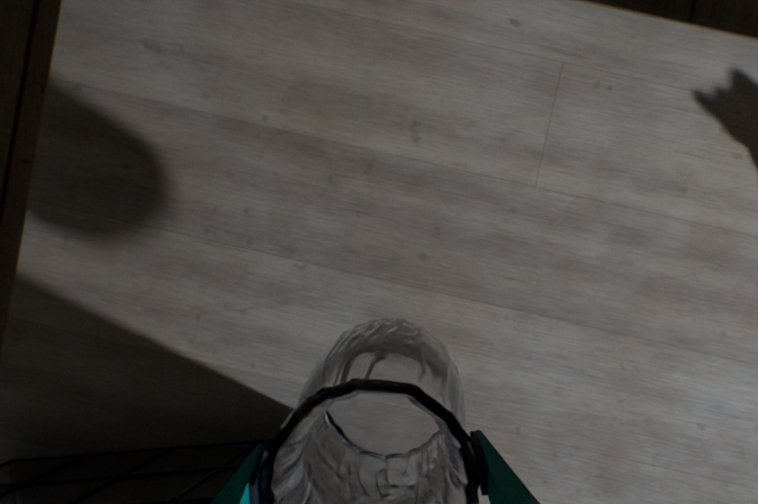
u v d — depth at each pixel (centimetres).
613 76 54.7
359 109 55.5
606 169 55.2
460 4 54.6
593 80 54.7
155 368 57.5
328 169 55.9
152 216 56.6
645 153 55.0
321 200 56.1
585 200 55.4
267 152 55.9
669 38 54.3
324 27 55.1
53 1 130.1
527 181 55.5
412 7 54.8
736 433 56.4
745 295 55.6
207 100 55.8
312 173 55.9
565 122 55.0
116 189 56.5
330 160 55.8
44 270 57.2
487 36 54.7
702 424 56.4
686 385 56.2
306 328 56.9
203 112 55.8
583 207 55.5
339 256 56.3
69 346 57.6
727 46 54.2
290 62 55.4
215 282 56.8
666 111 54.7
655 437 56.6
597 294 55.9
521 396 56.7
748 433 56.4
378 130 55.5
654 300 55.8
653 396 56.4
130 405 57.8
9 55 131.0
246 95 55.6
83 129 56.2
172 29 55.4
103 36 55.7
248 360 57.2
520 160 55.4
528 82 54.9
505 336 56.4
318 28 55.1
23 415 58.1
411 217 55.9
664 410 56.4
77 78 56.0
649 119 54.8
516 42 54.7
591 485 57.1
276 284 56.7
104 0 55.4
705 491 56.8
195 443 57.8
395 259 56.2
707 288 55.6
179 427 57.8
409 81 55.2
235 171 56.1
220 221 56.4
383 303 56.5
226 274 56.7
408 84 55.2
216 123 55.9
